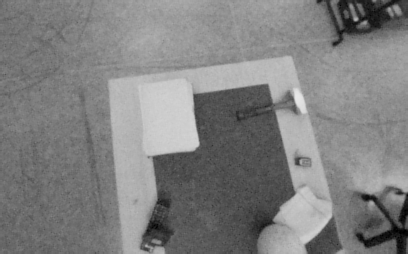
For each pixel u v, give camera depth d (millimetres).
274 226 549
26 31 1491
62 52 1470
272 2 1710
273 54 1587
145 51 1518
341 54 1634
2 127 1309
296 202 619
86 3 1585
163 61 1508
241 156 653
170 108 570
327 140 1447
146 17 1589
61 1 1574
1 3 1535
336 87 1556
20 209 1197
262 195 627
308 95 1523
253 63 737
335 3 1760
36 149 1293
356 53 1647
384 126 1505
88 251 1170
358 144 1455
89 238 1189
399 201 1370
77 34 1514
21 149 1285
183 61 1519
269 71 734
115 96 673
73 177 1269
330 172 1391
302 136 683
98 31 1532
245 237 593
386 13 1589
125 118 657
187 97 581
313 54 1614
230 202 616
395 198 1374
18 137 1302
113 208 1242
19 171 1251
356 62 1626
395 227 1218
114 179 1285
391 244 1293
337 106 1518
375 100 1554
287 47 1612
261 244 522
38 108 1359
